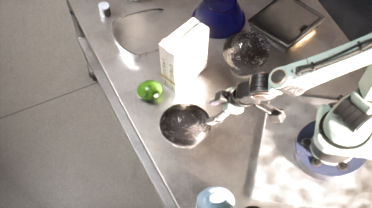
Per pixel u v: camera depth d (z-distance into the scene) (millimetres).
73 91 2543
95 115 2479
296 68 1085
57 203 2252
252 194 1429
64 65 2617
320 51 1687
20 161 2352
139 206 2251
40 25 2738
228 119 1565
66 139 2414
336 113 1240
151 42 1702
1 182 2297
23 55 2644
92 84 2564
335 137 1296
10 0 2819
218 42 1703
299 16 1691
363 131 1240
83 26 1732
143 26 1733
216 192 1350
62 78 2580
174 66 1465
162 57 1479
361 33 2708
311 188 1437
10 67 2608
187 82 1613
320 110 1369
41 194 2272
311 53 1683
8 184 2293
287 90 1096
